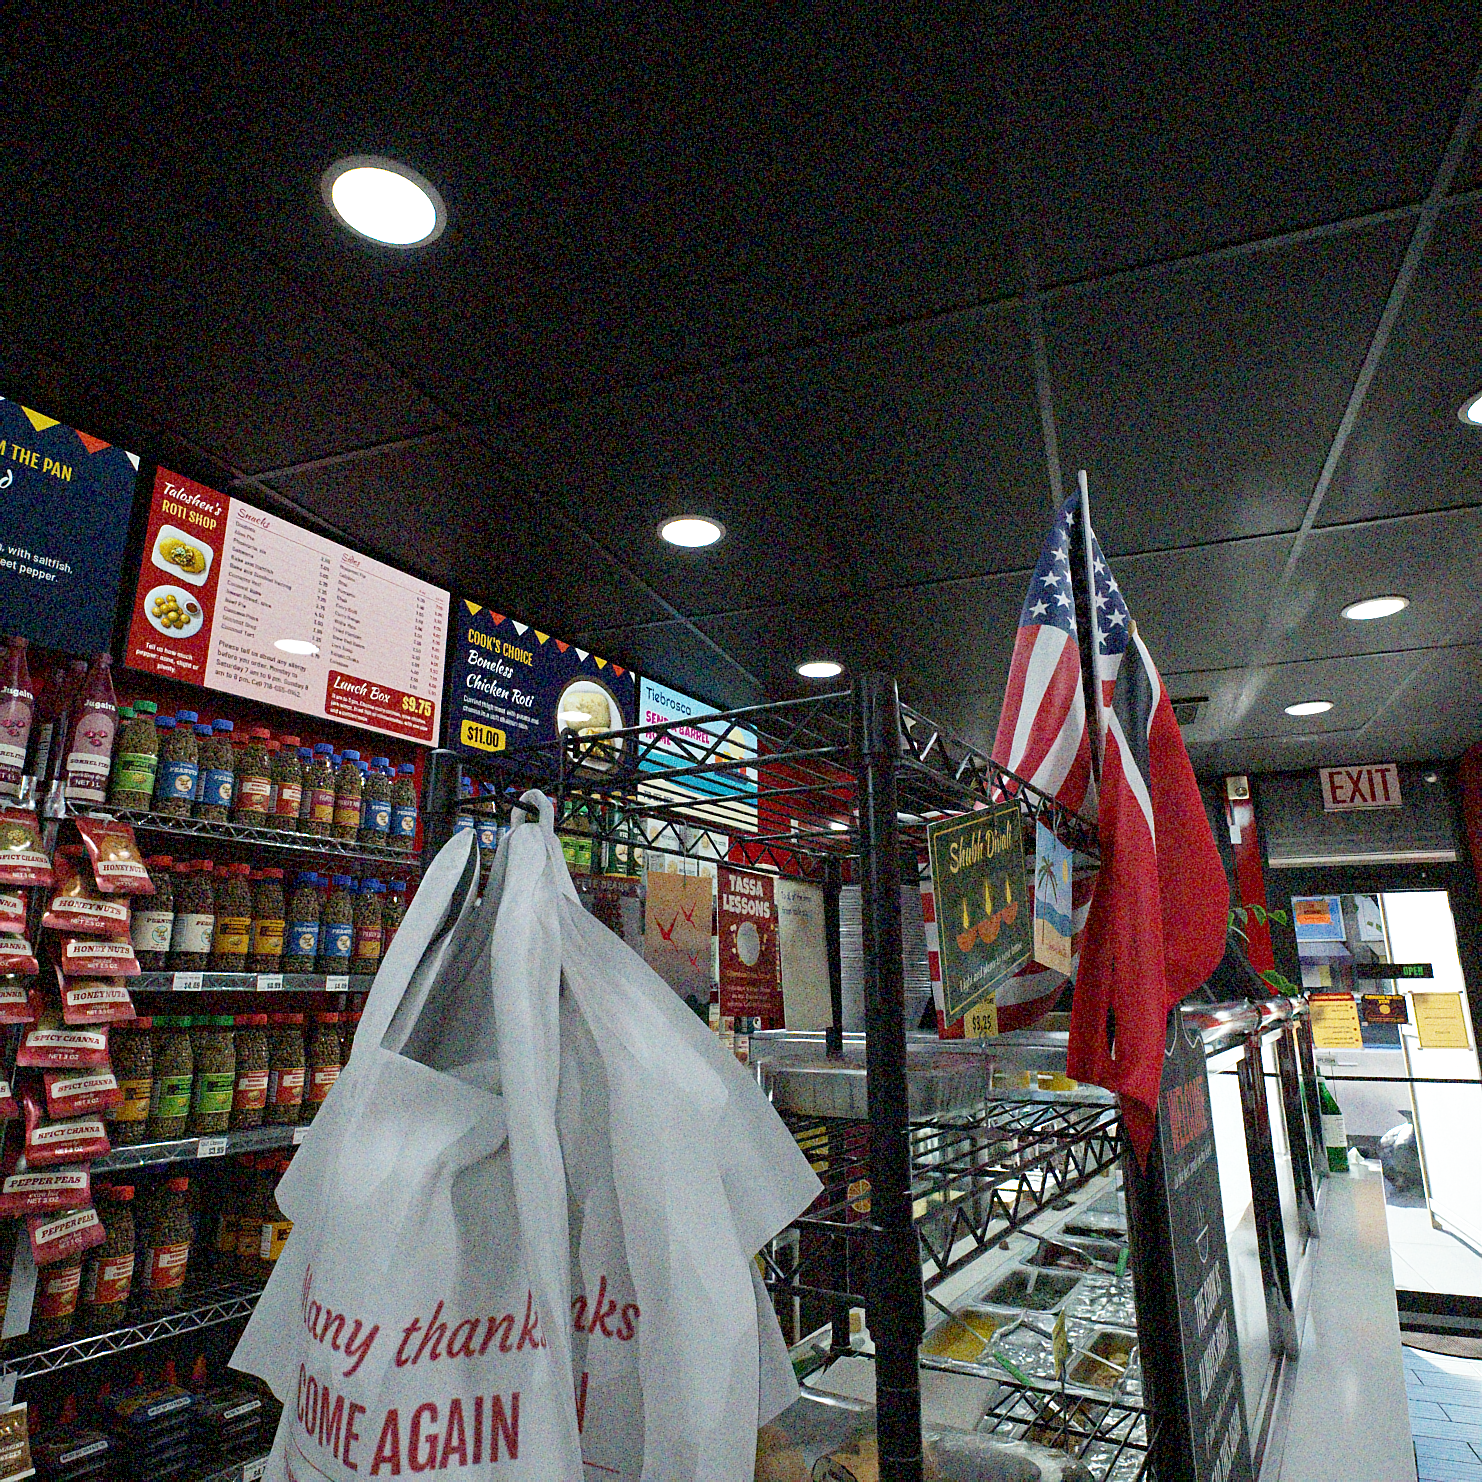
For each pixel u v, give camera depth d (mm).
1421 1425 3590
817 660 3631
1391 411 2073
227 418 2096
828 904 1111
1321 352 1882
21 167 1458
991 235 1590
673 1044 471
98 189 1498
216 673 2298
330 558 2611
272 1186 2090
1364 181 1484
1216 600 3075
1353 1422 1454
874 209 1537
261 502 2455
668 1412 425
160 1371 2084
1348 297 1732
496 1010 476
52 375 1952
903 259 1642
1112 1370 1734
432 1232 448
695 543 2653
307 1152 586
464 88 1330
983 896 604
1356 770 5268
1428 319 1788
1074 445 2201
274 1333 589
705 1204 442
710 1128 452
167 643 2208
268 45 1270
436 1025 546
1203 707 4155
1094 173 1469
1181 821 937
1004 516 2530
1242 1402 944
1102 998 880
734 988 920
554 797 3375
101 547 2113
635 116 1373
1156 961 811
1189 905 919
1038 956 697
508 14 1230
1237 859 5419
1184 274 1677
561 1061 495
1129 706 932
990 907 613
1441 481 2359
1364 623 3266
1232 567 2836
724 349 1872
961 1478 695
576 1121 482
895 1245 423
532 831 515
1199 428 2135
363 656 2661
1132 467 2294
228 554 2362
